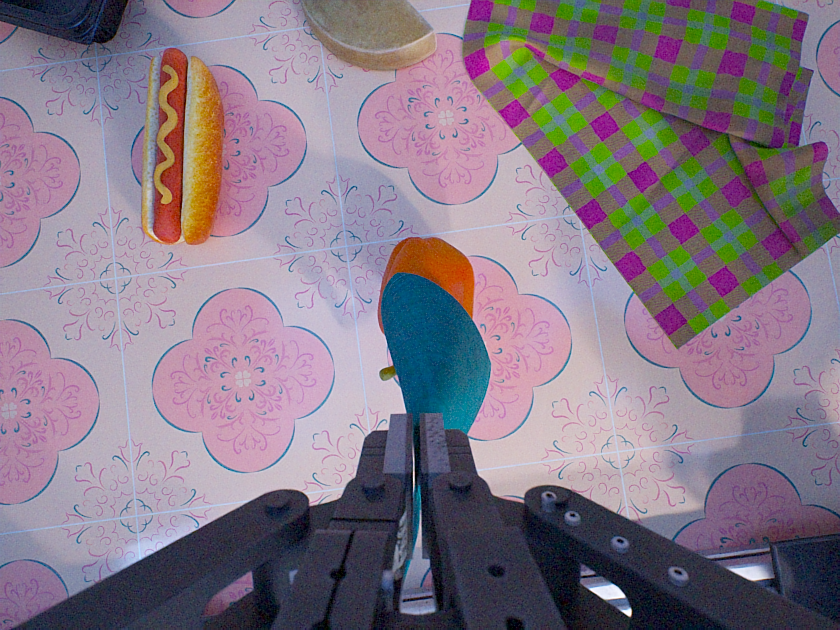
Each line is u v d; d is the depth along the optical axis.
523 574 0.064
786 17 0.386
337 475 0.367
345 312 0.377
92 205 0.387
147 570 0.072
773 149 0.360
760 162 0.361
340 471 0.368
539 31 0.387
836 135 0.379
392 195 0.383
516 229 0.379
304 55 0.393
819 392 0.365
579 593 0.090
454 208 0.381
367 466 0.113
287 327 0.377
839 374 0.366
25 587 0.366
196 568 0.072
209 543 0.078
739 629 0.061
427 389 0.156
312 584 0.062
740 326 0.370
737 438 0.364
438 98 0.388
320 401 0.372
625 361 0.369
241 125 0.390
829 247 0.373
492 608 0.058
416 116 0.387
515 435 0.367
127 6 0.399
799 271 0.372
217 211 0.385
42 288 0.383
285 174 0.386
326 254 0.380
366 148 0.386
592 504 0.088
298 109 0.390
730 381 0.367
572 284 0.375
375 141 0.386
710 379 0.367
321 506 0.097
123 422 0.374
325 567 0.065
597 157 0.381
